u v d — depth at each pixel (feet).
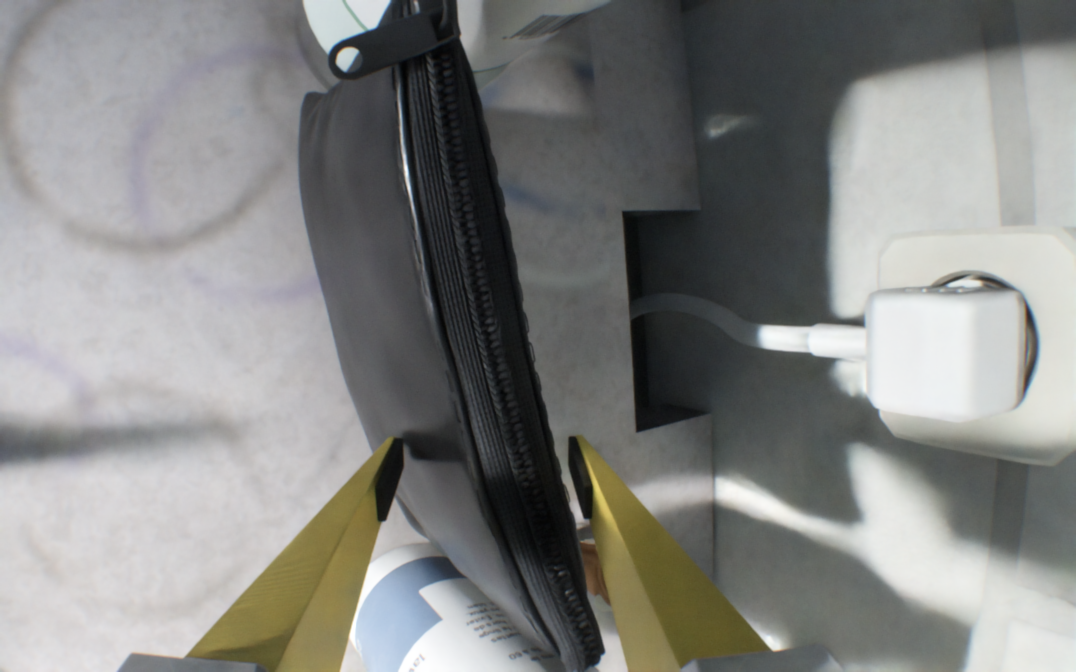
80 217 0.594
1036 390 0.490
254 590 0.283
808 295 0.861
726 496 1.056
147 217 0.630
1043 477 0.598
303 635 0.264
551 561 0.473
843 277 0.806
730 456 1.037
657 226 1.118
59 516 0.601
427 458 0.512
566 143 0.878
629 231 1.197
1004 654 0.644
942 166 0.659
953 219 0.659
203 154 0.653
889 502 0.781
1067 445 0.469
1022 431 0.505
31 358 0.579
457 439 0.464
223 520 0.694
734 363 1.004
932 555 0.728
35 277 0.576
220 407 0.686
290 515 0.733
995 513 0.655
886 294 0.530
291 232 0.711
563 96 0.870
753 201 0.922
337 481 0.759
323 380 0.743
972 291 0.480
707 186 0.999
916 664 0.752
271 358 0.711
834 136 0.781
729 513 1.053
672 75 0.963
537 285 0.873
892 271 0.608
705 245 1.023
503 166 0.835
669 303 0.962
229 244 0.677
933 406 0.494
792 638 0.951
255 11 0.662
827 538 0.877
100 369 0.617
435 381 0.462
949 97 0.633
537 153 0.858
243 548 0.707
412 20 0.365
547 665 0.524
